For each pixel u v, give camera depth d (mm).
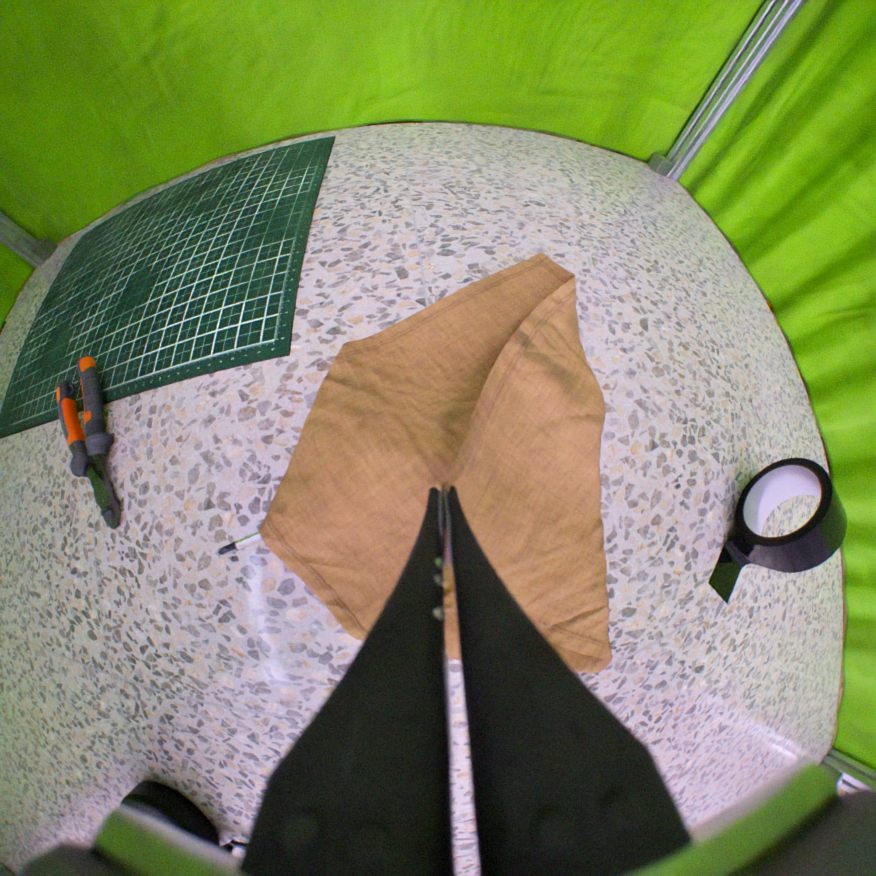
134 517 148
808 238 181
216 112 211
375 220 236
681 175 356
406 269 219
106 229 238
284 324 195
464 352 200
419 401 178
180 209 242
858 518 162
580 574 156
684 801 96
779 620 154
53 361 170
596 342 214
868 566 135
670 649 150
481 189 263
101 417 153
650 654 150
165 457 164
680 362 220
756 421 214
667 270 258
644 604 161
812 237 175
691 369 219
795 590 163
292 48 166
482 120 330
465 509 127
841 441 197
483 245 234
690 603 161
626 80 222
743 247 305
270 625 143
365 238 228
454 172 272
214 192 251
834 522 91
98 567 130
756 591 164
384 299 209
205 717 112
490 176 275
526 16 153
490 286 218
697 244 295
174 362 182
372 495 150
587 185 296
